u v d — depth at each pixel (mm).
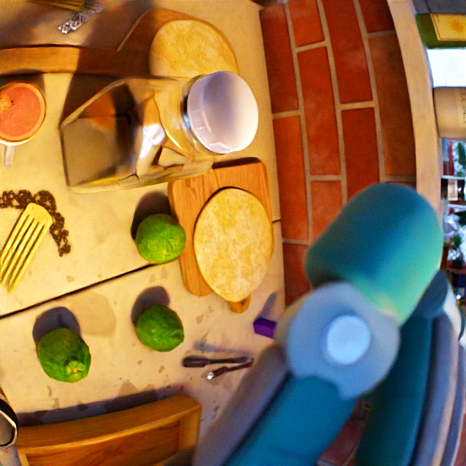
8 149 229
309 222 603
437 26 318
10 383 265
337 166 531
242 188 521
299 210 608
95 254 356
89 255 350
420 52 327
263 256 569
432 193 379
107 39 324
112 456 359
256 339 621
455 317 50
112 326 378
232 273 509
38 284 301
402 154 444
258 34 547
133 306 402
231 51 480
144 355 418
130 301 398
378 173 483
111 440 360
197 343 497
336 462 496
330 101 505
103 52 315
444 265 6427
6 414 176
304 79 525
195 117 172
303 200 597
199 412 438
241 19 505
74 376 272
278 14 513
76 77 305
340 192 540
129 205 387
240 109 190
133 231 395
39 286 302
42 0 237
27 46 246
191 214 444
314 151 555
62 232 318
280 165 613
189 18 403
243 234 521
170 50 381
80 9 279
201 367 499
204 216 452
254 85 550
